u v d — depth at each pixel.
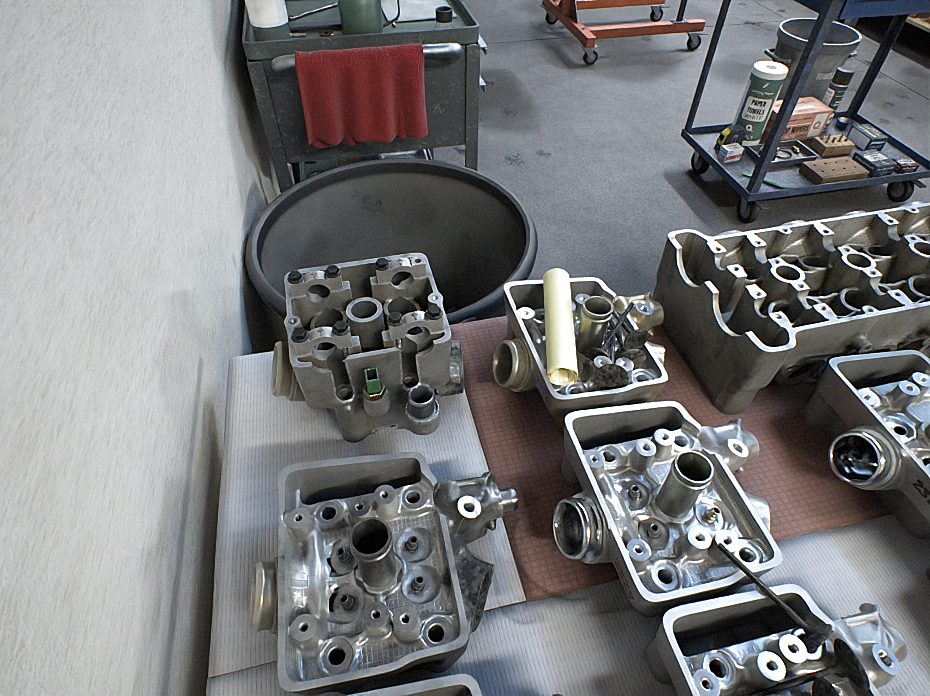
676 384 0.621
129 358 0.450
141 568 0.412
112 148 0.484
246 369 0.630
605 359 0.545
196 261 0.680
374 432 0.575
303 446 0.563
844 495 0.532
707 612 0.394
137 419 0.446
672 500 0.441
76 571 0.331
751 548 0.439
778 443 0.570
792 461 0.556
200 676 0.487
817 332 0.542
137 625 0.393
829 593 0.471
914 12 1.633
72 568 0.328
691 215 2.169
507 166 2.401
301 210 1.092
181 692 0.445
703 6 3.836
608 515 0.431
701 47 3.333
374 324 0.519
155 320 0.518
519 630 0.449
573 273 1.930
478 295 1.259
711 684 0.360
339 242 1.196
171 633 0.444
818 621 0.398
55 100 0.398
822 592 0.472
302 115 1.186
